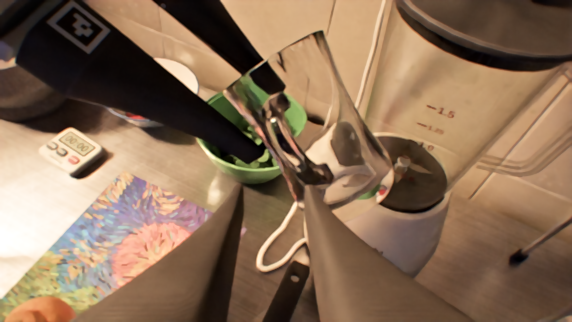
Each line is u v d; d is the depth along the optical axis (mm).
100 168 591
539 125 520
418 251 453
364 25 534
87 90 167
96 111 661
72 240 514
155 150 624
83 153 582
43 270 486
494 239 590
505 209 640
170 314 75
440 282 537
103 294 476
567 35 256
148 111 187
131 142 628
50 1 165
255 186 602
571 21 266
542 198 594
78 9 163
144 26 724
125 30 752
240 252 532
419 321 74
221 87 742
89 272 491
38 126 628
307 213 142
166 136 644
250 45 240
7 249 499
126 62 171
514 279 552
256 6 588
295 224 568
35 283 475
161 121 195
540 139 532
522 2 268
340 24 548
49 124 633
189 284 86
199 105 193
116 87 168
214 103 608
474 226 601
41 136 616
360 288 85
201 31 234
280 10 575
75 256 502
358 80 597
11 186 555
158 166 605
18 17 149
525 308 527
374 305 79
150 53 765
